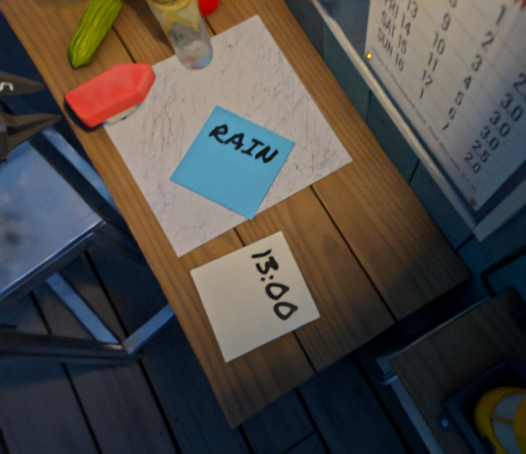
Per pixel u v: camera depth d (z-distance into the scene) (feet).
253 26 2.743
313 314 2.289
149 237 2.414
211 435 4.811
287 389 2.210
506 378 1.918
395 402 4.872
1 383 4.975
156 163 2.520
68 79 2.652
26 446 4.821
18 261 2.594
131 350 4.590
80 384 4.957
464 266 2.363
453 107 1.614
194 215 2.441
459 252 2.382
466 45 1.395
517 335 1.982
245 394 2.206
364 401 4.880
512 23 1.202
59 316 5.140
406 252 2.384
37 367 5.008
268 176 2.482
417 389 1.925
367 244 2.397
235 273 2.347
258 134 2.548
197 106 2.610
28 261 2.593
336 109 2.608
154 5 2.235
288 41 2.722
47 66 2.672
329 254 2.384
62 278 4.782
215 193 2.457
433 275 2.351
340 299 2.321
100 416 4.875
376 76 2.053
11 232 2.636
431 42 1.545
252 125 2.562
